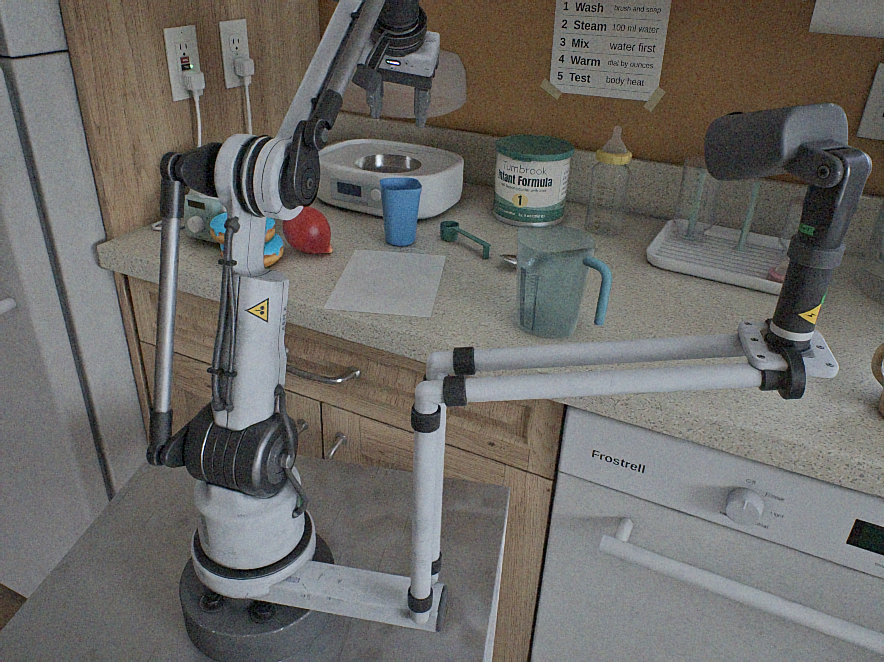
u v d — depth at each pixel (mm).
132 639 736
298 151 589
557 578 1043
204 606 717
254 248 650
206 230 1145
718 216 1307
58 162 1083
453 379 539
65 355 1179
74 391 1213
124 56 1114
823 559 842
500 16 1349
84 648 725
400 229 1172
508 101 1412
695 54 1230
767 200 1259
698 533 901
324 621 750
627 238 1261
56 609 764
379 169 1403
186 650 727
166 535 861
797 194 1233
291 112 624
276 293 630
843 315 1031
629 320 995
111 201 1158
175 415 1315
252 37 1353
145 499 912
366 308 997
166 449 640
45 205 1086
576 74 1327
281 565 697
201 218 1137
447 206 1321
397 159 1413
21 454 1323
